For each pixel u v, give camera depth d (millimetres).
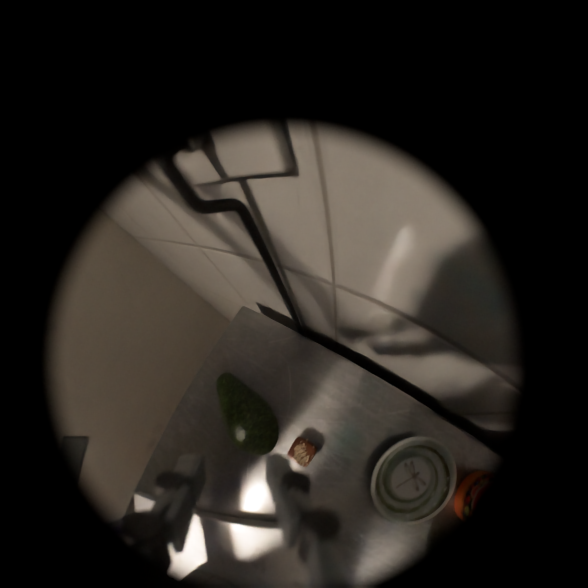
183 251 259
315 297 170
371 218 65
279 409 220
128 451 671
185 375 808
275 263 153
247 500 197
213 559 164
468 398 131
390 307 113
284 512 52
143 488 244
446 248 53
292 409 216
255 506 192
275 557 150
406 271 79
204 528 181
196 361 828
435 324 95
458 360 104
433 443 142
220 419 238
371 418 187
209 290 446
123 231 329
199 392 260
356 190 56
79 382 395
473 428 172
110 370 482
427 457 149
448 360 113
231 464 216
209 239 173
